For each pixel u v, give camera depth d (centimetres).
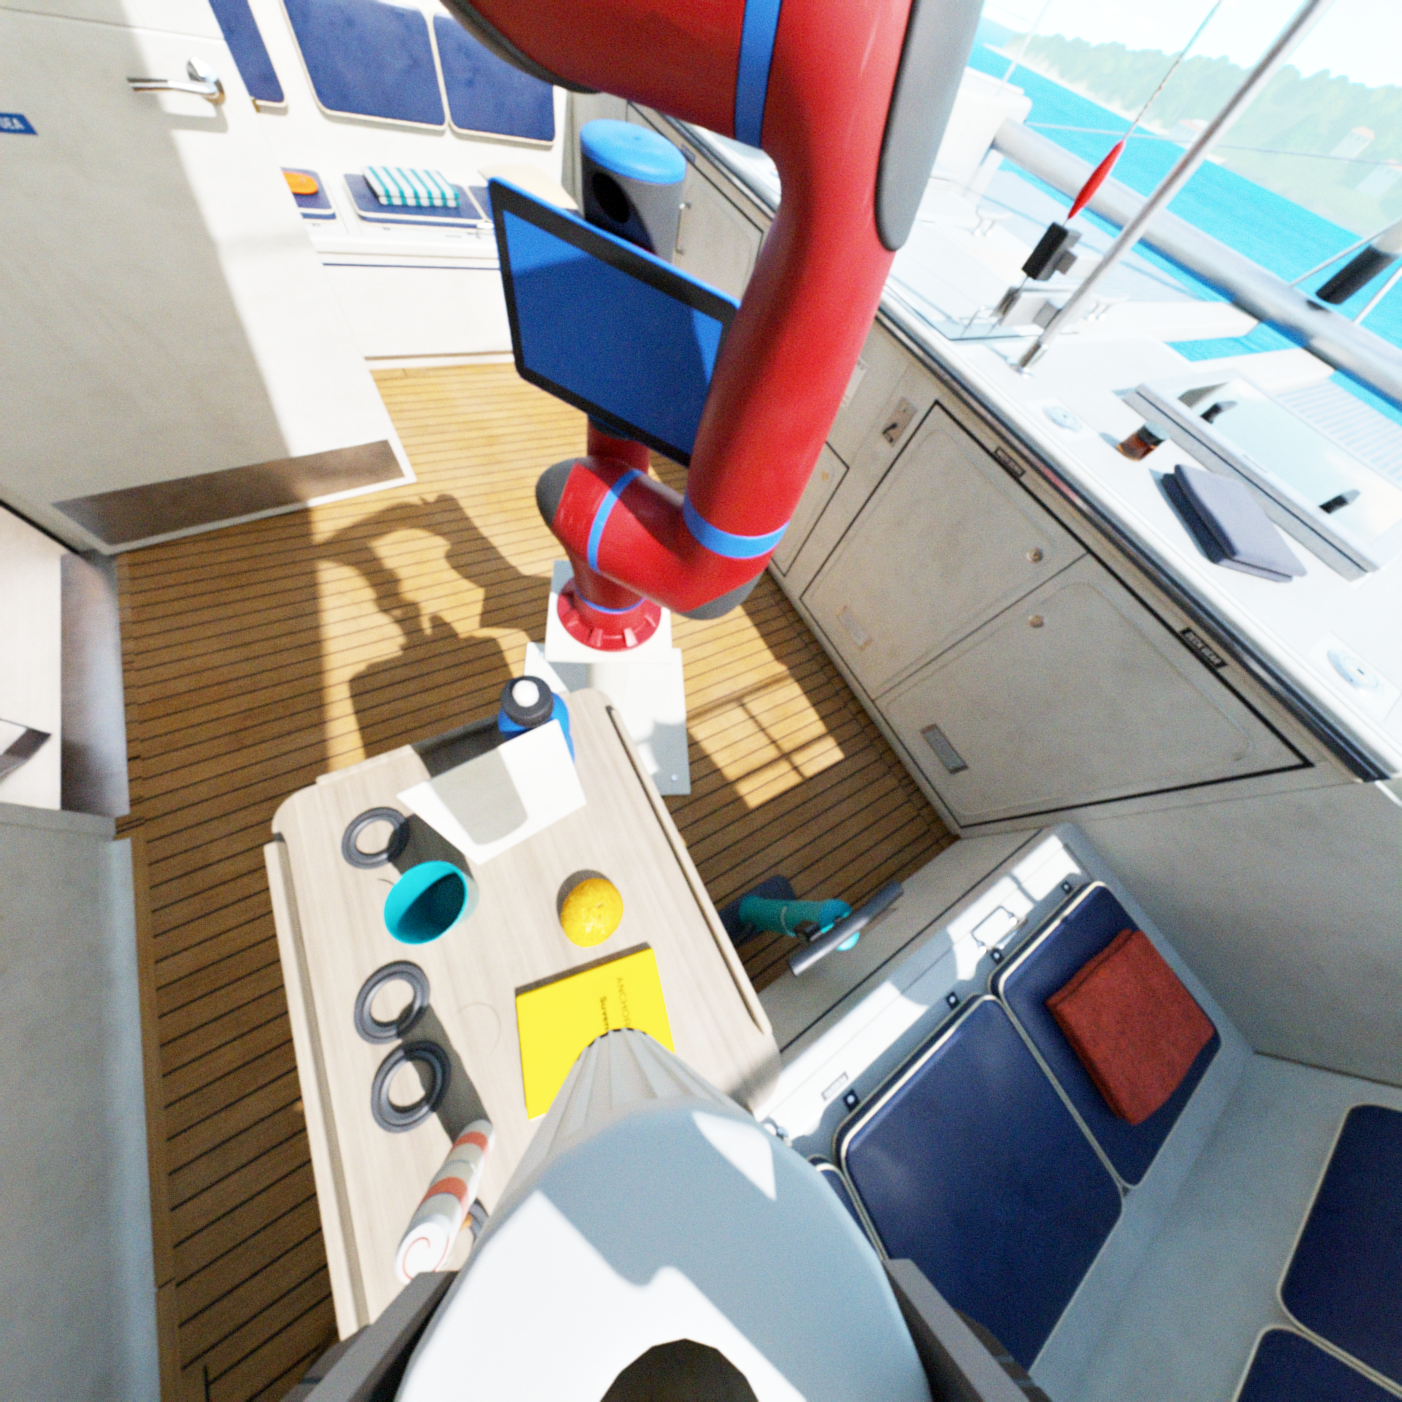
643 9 15.2
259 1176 82.0
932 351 94.4
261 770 111.7
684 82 16.9
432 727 125.4
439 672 133.1
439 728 125.7
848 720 157.0
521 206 36.4
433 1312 5.9
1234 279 285.5
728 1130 6.2
